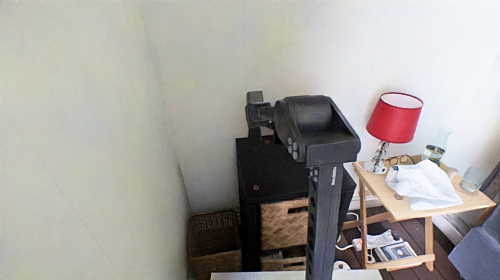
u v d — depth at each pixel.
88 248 0.408
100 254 0.443
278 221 0.949
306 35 0.988
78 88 0.428
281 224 0.963
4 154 0.272
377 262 1.298
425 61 1.132
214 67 1.013
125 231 0.555
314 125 0.352
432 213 0.986
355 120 1.276
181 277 1.063
